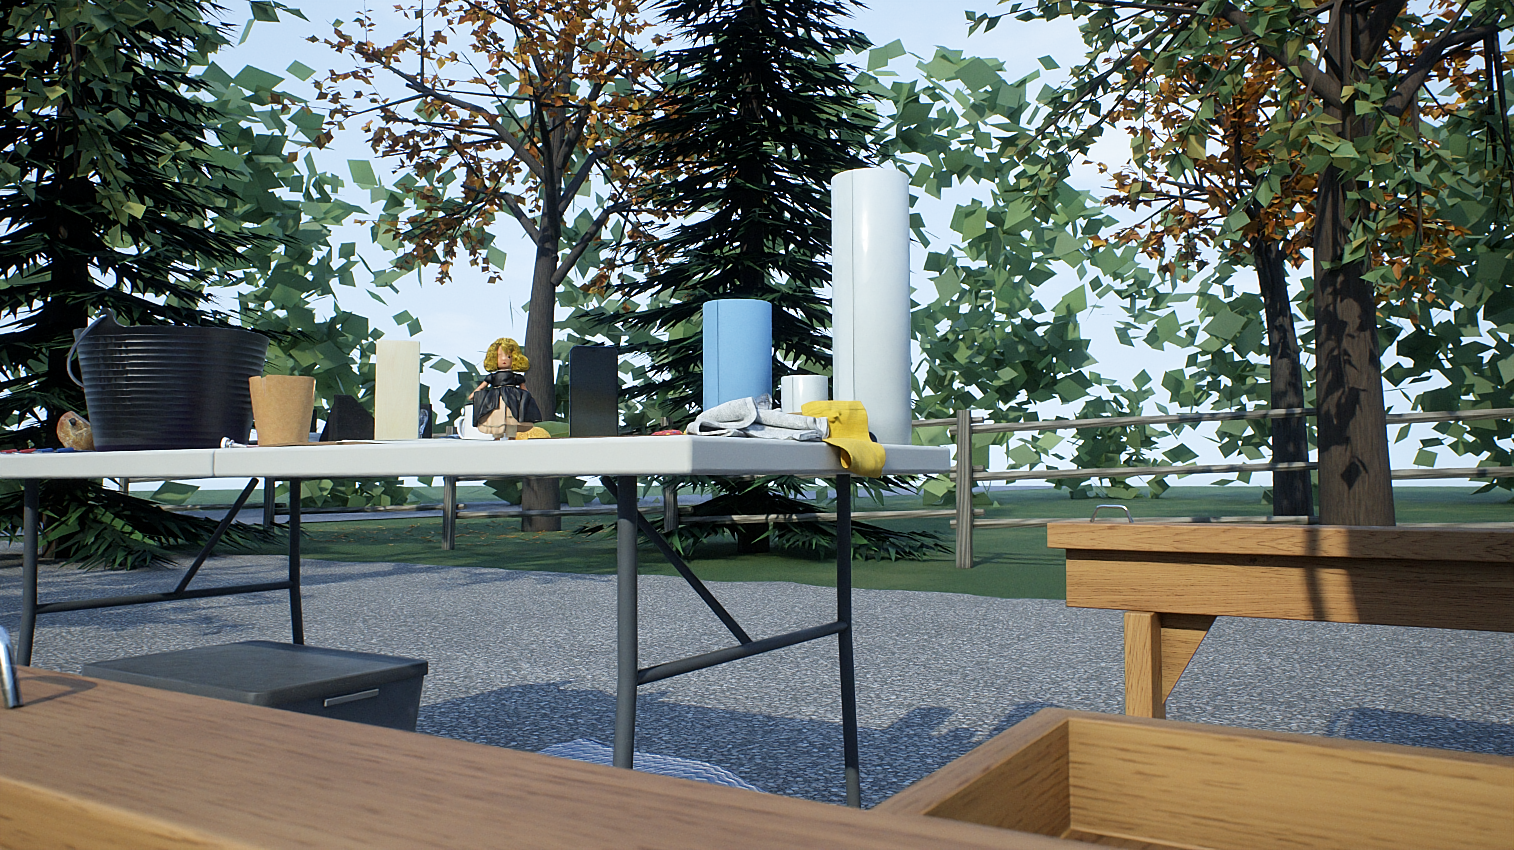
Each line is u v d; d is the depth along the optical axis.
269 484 11.953
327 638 4.798
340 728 0.333
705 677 3.825
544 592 6.631
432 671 3.973
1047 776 0.342
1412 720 3.106
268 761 0.295
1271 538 1.501
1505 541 1.363
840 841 0.228
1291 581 1.511
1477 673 3.818
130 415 1.983
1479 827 0.302
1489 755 0.309
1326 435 6.285
